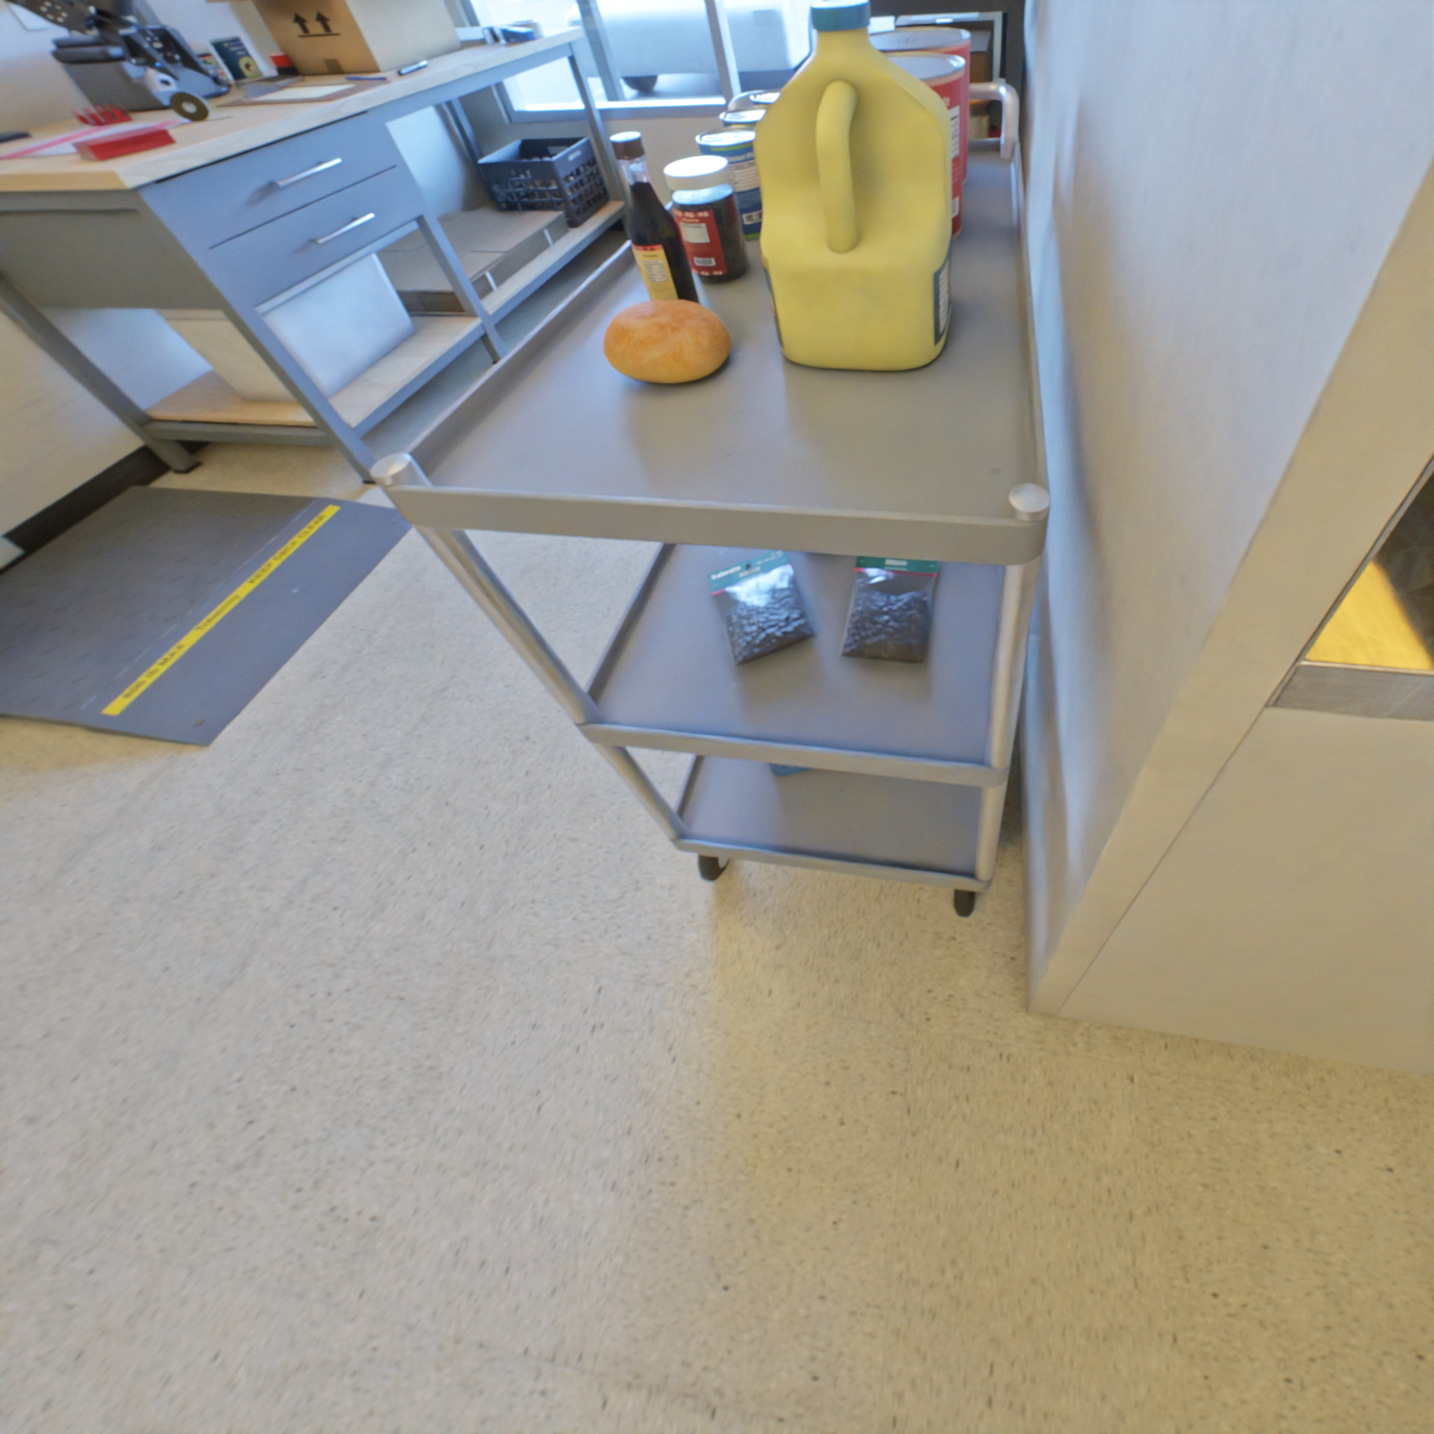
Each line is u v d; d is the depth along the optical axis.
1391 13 0.157
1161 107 0.362
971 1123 0.779
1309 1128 0.760
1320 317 0.184
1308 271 0.192
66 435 1.652
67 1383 0.673
